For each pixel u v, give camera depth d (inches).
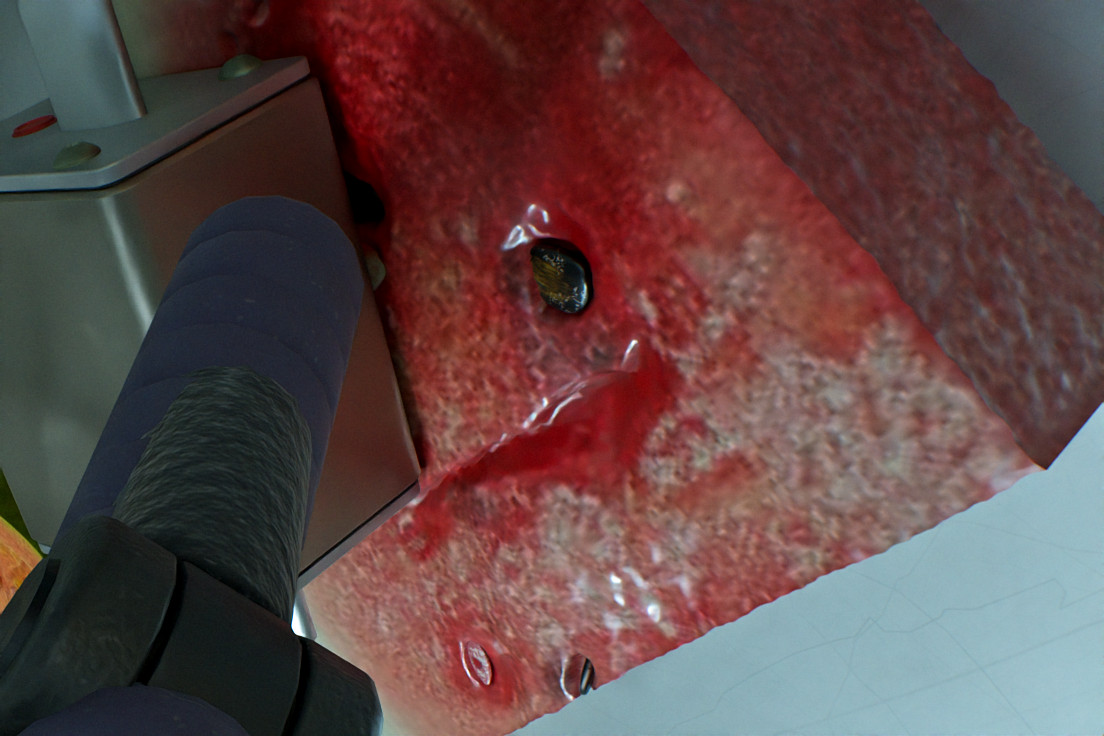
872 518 4.70
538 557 5.98
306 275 3.56
